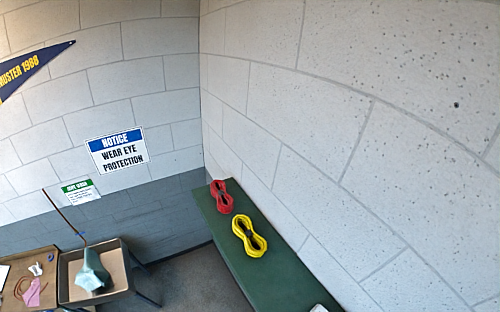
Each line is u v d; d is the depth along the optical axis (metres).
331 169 0.413
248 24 0.511
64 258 1.046
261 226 0.732
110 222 1.270
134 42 0.741
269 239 0.682
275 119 0.550
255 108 0.627
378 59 0.240
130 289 1.008
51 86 0.592
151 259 1.834
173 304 1.564
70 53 0.573
